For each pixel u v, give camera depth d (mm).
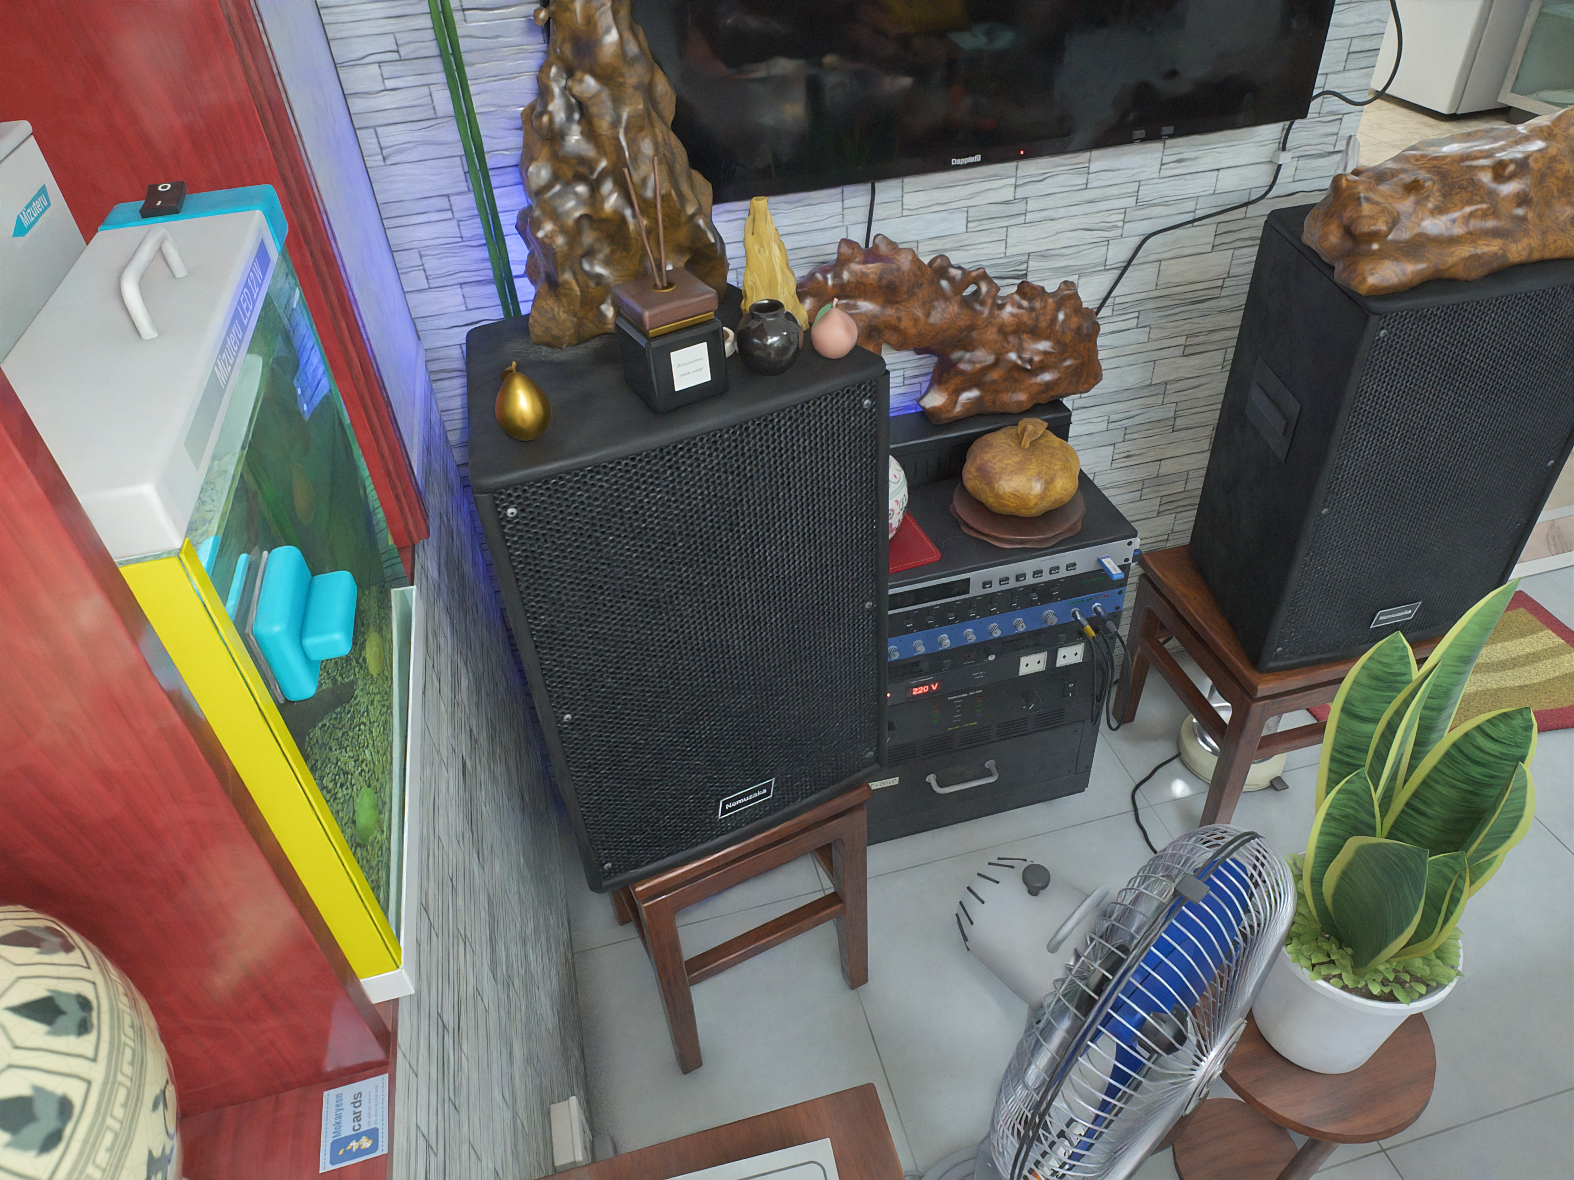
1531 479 1449
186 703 429
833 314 951
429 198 1258
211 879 477
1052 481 1394
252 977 525
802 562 1056
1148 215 1515
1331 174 1550
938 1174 1372
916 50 1210
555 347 1025
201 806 450
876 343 1425
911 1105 1464
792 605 1082
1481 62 4483
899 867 1771
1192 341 1671
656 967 1335
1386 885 780
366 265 1092
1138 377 1688
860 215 1406
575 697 1026
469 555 1417
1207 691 2046
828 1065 1514
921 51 1212
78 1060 357
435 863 830
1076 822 1822
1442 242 1182
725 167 1236
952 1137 1428
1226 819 1720
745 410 915
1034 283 1535
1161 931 710
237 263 583
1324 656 1527
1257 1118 1297
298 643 498
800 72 1193
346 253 996
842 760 1274
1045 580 1462
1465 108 4599
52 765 418
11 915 396
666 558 972
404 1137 605
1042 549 1428
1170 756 1924
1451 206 1182
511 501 917
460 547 1345
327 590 527
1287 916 806
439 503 1244
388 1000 632
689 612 1022
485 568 1567
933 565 1414
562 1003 1420
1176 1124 1254
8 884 449
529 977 1183
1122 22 1250
